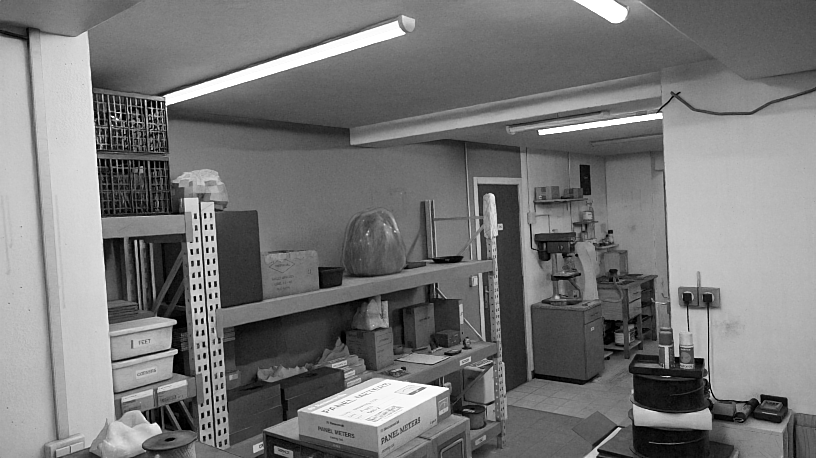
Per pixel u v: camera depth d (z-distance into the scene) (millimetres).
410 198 4689
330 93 2958
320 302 3076
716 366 2737
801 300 2515
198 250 2562
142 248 2917
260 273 2845
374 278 3607
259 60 2277
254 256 2821
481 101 3411
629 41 2300
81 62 1519
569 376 5968
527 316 6126
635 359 2473
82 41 1522
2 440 1364
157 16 1739
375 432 1059
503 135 5081
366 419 1096
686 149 2763
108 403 1551
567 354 5967
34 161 1430
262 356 3452
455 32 2058
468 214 5318
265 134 3606
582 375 5881
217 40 1999
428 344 4511
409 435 1136
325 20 1857
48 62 1459
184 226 2491
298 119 3679
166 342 2480
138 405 2316
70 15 1353
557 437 4617
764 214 2582
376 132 4020
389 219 3826
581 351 5873
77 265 1500
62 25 1416
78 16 1362
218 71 2408
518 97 3343
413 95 3126
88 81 1532
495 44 2238
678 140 2783
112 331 2307
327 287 3240
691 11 1586
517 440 4602
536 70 2706
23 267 1406
